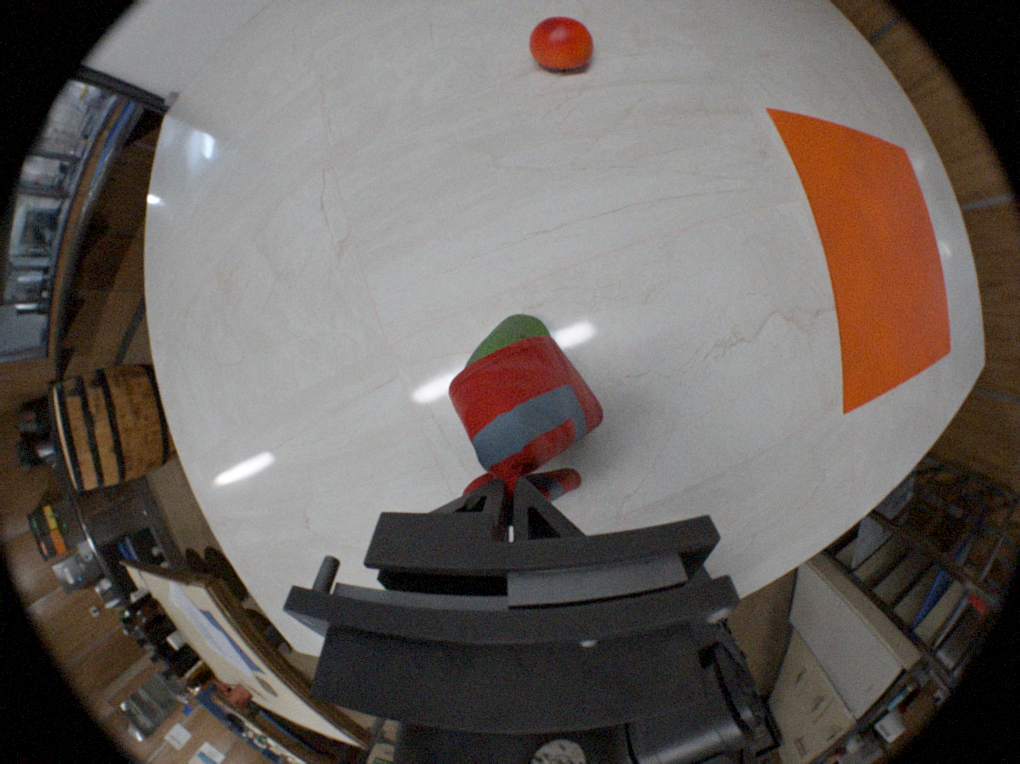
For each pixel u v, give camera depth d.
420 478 0.255
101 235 0.478
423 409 0.245
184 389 0.289
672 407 0.222
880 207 0.151
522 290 0.223
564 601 0.054
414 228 0.225
